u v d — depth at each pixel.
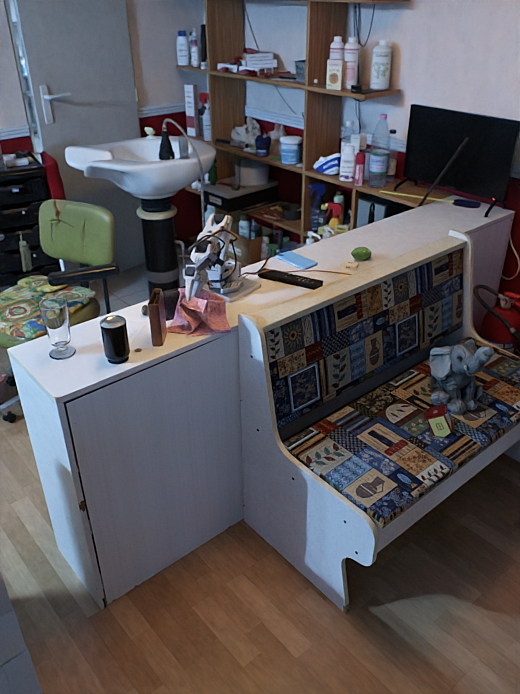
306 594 1.917
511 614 1.852
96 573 1.797
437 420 1.836
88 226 2.632
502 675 1.691
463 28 2.552
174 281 3.278
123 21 3.425
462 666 1.714
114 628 1.822
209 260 1.708
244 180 3.648
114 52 3.447
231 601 1.897
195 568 2.004
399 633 1.801
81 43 3.285
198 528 2.034
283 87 3.456
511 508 2.219
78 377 1.548
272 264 2.145
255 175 3.618
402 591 1.924
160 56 3.683
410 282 2.120
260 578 1.969
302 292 1.954
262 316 1.774
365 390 2.335
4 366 3.055
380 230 2.423
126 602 1.897
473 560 2.024
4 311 2.475
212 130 3.651
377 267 2.066
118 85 3.537
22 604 1.894
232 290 1.919
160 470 1.806
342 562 1.782
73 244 2.699
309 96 2.992
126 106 3.623
